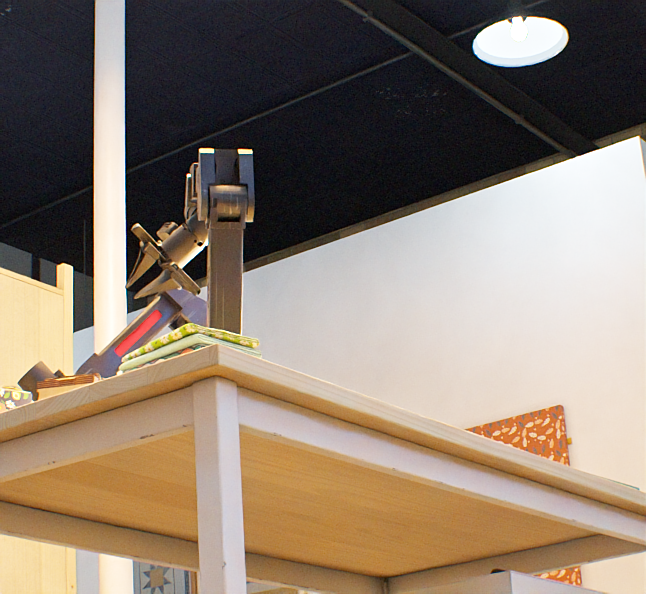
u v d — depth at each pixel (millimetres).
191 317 2848
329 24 7714
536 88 8475
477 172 9468
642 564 5832
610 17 7776
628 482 5965
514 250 6586
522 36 6192
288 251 10403
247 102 8446
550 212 6521
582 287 6329
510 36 6317
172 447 2315
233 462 1975
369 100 8508
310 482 2567
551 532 3097
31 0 7303
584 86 8478
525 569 3234
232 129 8739
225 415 1988
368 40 7888
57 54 7810
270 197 9639
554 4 7634
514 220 6626
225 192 2404
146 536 2850
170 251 2667
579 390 6212
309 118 8670
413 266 6899
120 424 2095
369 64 8126
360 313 7015
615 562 5907
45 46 7724
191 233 2673
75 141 8746
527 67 8243
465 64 8039
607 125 8948
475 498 2516
